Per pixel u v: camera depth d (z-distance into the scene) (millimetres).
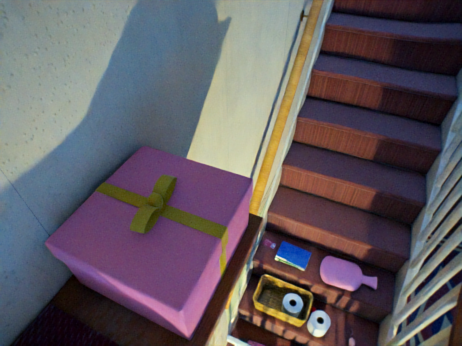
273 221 1894
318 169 1779
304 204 1850
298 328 1716
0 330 354
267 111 1205
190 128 644
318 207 1831
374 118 1790
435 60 1724
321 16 1728
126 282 313
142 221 345
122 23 389
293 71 1184
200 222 365
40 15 290
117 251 341
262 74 1005
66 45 325
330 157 1851
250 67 879
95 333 367
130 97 445
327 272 1694
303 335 1691
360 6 1897
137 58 435
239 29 732
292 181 1911
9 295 348
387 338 1543
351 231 1703
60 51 320
